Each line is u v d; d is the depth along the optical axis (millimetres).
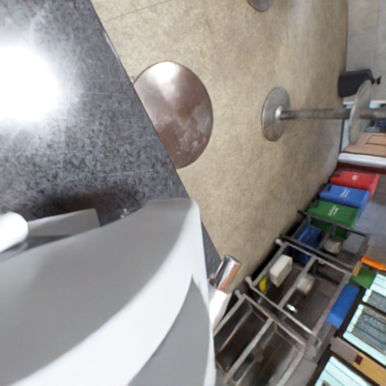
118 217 240
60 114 171
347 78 2075
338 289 1732
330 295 2166
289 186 2212
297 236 2425
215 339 1963
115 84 191
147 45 840
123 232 53
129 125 213
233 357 2089
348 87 2121
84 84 175
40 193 181
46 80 157
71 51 160
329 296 2163
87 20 159
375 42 1878
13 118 151
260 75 1346
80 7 153
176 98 533
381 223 2525
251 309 2312
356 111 1060
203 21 960
